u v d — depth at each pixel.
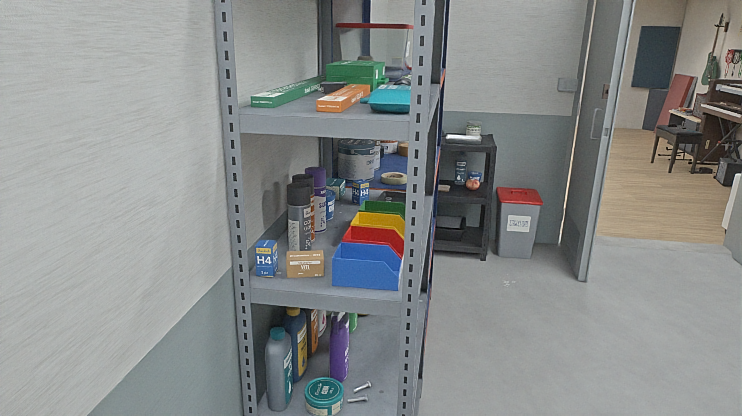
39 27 0.635
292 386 1.525
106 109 0.769
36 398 0.671
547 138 3.829
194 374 1.107
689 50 8.325
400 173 2.234
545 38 3.618
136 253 0.869
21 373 0.644
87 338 0.762
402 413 1.319
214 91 1.112
